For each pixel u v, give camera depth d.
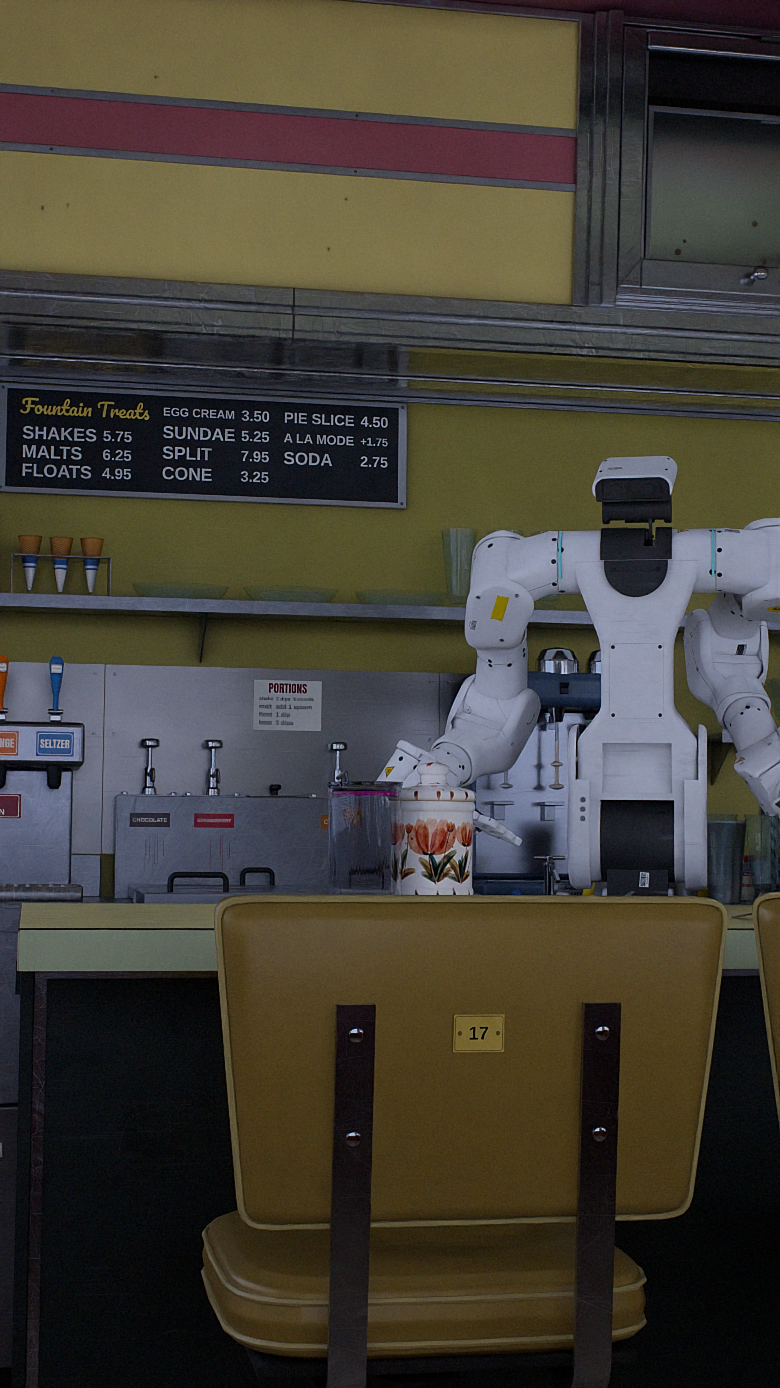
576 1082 1.603
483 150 3.856
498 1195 1.592
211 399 4.183
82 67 3.708
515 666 3.212
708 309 3.934
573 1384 1.607
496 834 2.832
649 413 4.374
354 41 3.805
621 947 1.607
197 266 3.754
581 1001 1.602
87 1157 2.182
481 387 4.142
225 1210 2.207
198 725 4.142
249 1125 1.555
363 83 3.809
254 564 4.190
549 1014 1.597
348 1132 1.561
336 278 3.805
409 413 4.278
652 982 1.613
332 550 4.224
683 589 2.992
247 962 1.550
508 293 3.869
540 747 4.142
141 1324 2.180
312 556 4.215
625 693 3.015
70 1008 2.190
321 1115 1.564
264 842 4.061
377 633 4.230
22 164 3.690
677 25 3.908
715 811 4.345
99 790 4.093
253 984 1.551
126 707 4.116
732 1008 2.336
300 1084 1.560
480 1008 1.586
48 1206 2.170
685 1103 1.621
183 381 4.147
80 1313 2.169
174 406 4.167
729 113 3.933
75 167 3.709
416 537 4.261
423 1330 1.634
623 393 4.185
